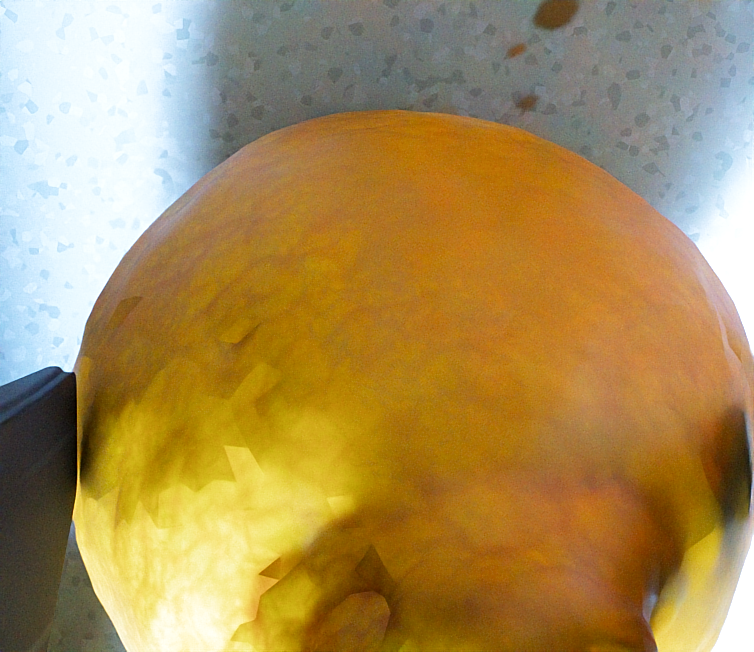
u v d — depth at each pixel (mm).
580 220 131
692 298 133
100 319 141
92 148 171
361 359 119
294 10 169
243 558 120
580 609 109
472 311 120
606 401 120
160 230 141
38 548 122
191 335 127
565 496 117
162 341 129
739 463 130
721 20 176
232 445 120
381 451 117
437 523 113
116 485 130
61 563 130
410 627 109
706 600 128
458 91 174
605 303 125
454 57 173
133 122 171
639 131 178
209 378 124
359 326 120
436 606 109
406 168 131
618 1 174
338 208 128
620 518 118
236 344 124
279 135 143
